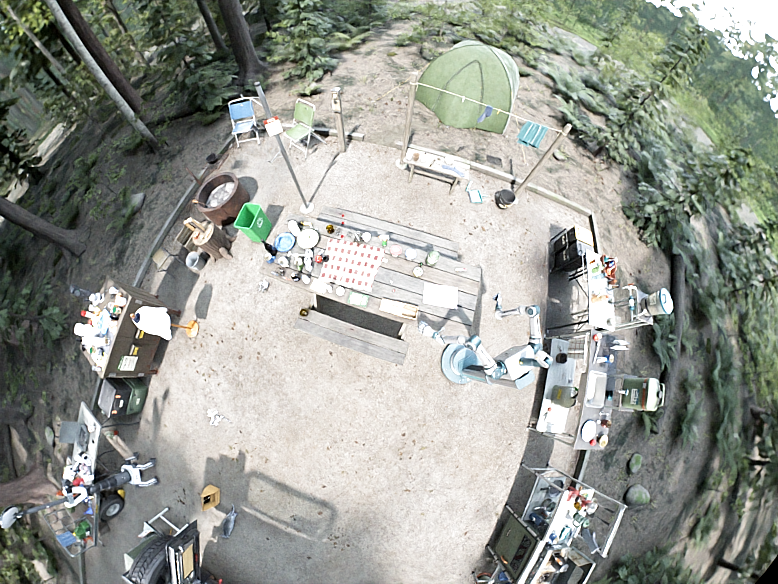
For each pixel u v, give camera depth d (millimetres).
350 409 2324
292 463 2043
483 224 3240
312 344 2616
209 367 2455
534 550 958
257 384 2409
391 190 3475
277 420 2247
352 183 3536
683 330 2085
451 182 3369
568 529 941
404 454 2104
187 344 2558
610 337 1731
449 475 1969
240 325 2688
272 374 2465
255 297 2836
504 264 2989
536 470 1871
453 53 3479
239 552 1411
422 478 1973
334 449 2132
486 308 2757
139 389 2099
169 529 1380
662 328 2129
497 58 3258
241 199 3197
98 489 909
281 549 1510
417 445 2143
